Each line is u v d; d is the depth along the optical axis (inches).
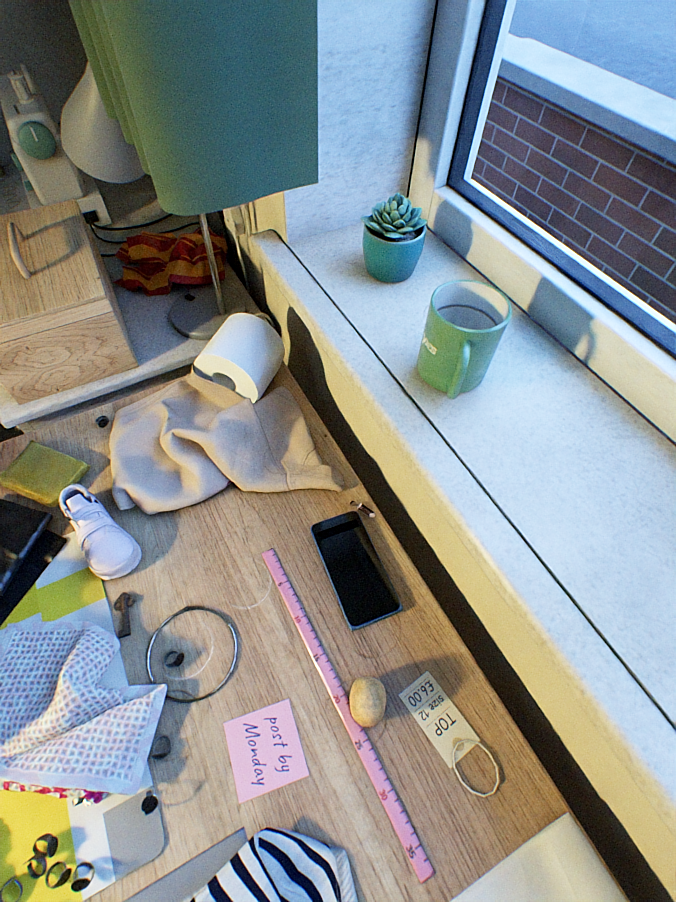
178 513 25.70
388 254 23.19
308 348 31.31
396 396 20.53
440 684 20.77
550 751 21.55
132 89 14.89
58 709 18.69
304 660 21.40
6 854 17.56
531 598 15.52
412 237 23.88
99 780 17.77
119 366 31.75
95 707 19.28
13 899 16.83
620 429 19.40
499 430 19.43
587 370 21.30
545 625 15.04
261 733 19.75
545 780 18.75
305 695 20.59
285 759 19.22
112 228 40.97
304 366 33.79
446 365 19.19
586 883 16.70
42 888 17.01
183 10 13.43
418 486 23.67
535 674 20.00
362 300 24.21
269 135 17.28
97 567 22.99
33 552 24.31
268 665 21.30
